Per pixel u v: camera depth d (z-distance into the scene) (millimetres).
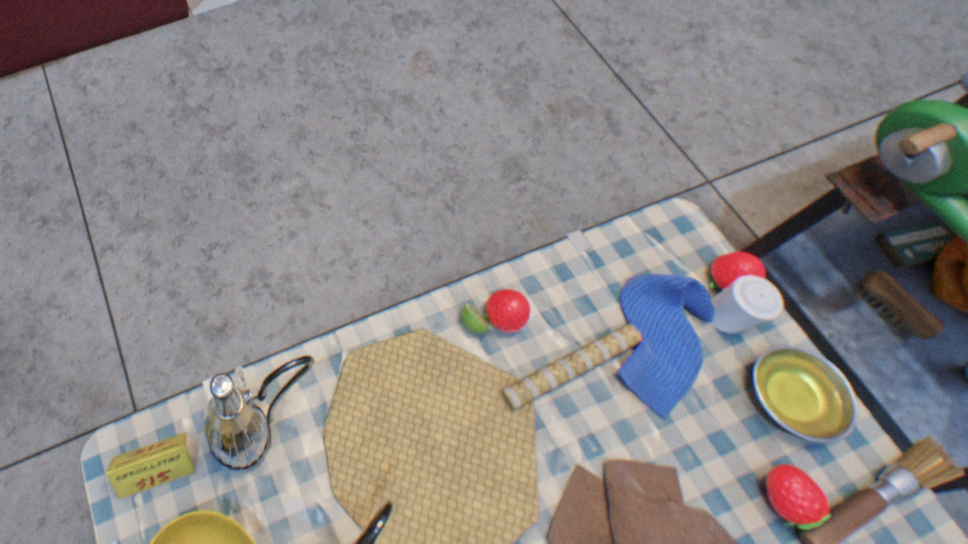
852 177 1086
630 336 847
